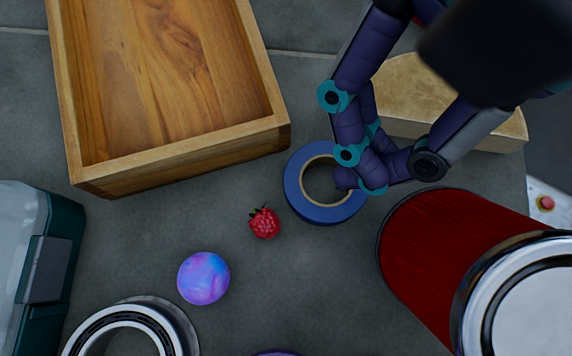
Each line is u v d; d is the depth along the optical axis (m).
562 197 0.827
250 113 0.271
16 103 0.287
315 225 0.255
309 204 0.242
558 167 1.108
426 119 0.248
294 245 0.252
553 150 1.125
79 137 0.223
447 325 0.132
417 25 0.307
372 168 0.151
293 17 0.310
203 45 0.289
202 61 0.285
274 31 0.306
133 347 0.233
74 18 0.273
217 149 0.228
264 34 0.305
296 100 0.286
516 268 0.112
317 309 0.239
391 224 0.209
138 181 0.239
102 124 0.265
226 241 0.253
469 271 0.121
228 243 0.253
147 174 0.232
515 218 0.143
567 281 0.114
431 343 0.233
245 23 0.246
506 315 0.116
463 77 0.052
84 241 0.254
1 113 0.284
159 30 0.294
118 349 0.233
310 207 0.241
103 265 0.249
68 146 0.219
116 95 0.276
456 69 0.051
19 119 0.282
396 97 0.253
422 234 0.172
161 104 0.274
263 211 0.239
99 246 0.252
